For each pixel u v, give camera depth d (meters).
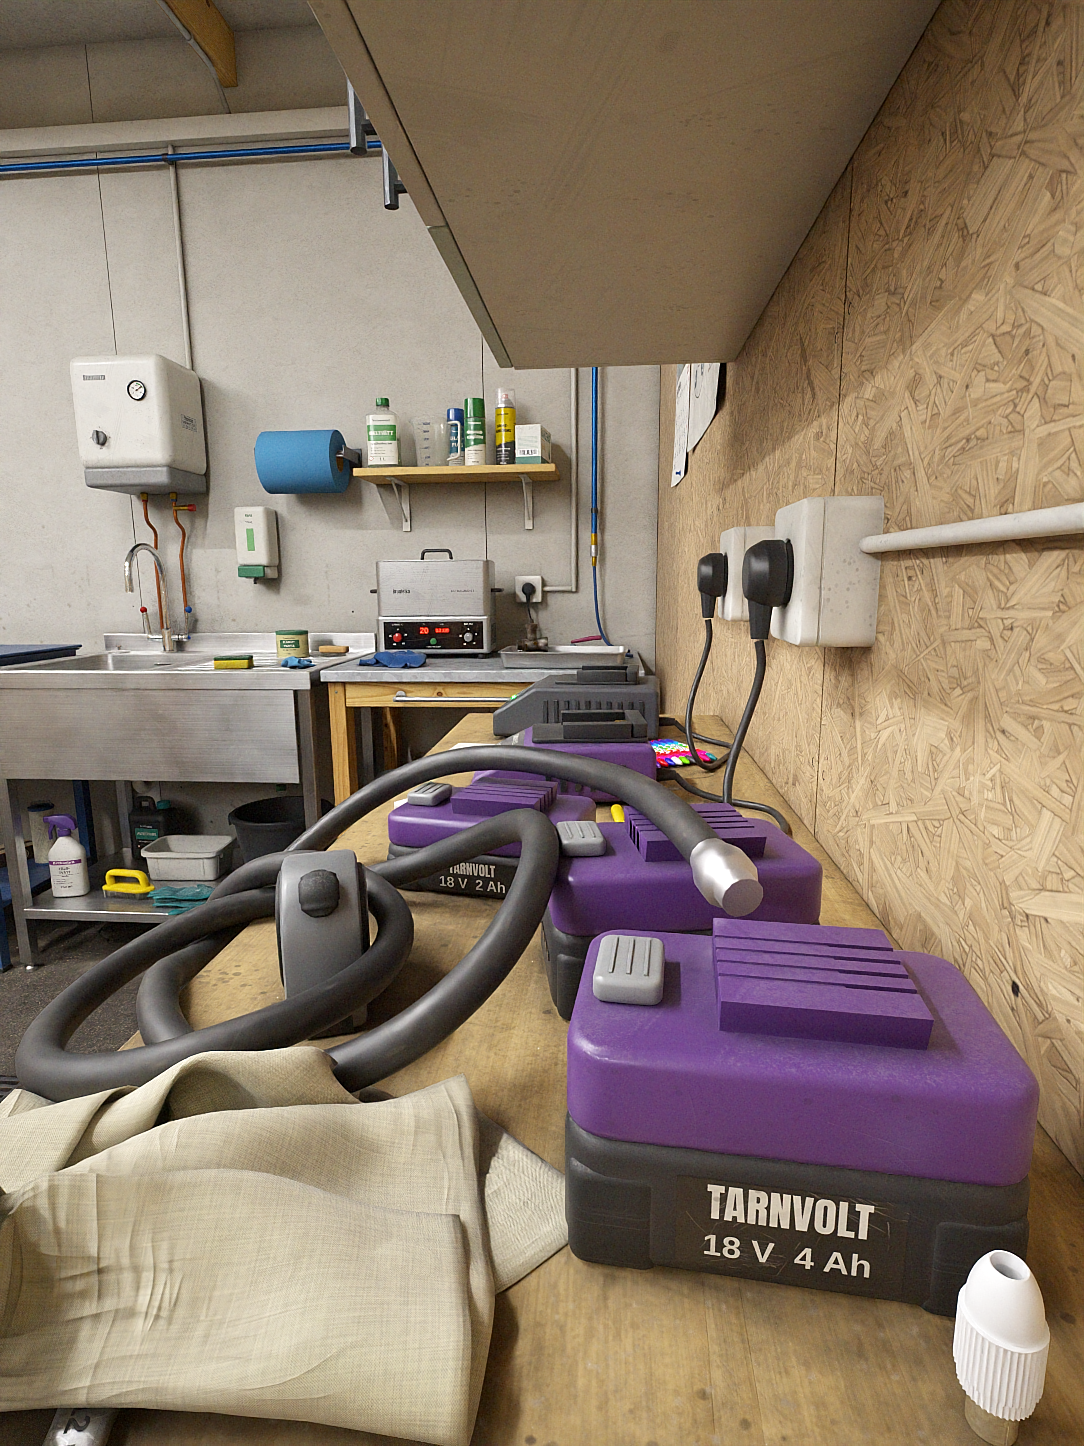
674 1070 0.196
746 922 0.248
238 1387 0.165
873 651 0.442
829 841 0.528
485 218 0.562
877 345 0.439
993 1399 0.162
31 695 2.124
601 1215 0.206
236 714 2.078
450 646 2.294
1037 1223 0.223
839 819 0.505
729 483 0.983
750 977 0.215
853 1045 0.201
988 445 0.309
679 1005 0.220
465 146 0.468
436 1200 0.227
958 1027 0.208
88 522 2.634
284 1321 0.175
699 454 1.319
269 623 2.639
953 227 0.343
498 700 1.978
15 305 2.526
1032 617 0.276
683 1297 0.201
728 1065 0.194
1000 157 0.301
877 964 0.221
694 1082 0.195
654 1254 0.206
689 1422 0.172
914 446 0.385
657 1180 0.201
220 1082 0.247
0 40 2.344
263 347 2.476
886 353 0.425
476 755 0.486
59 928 2.595
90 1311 0.179
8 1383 0.170
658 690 0.879
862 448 0.464
